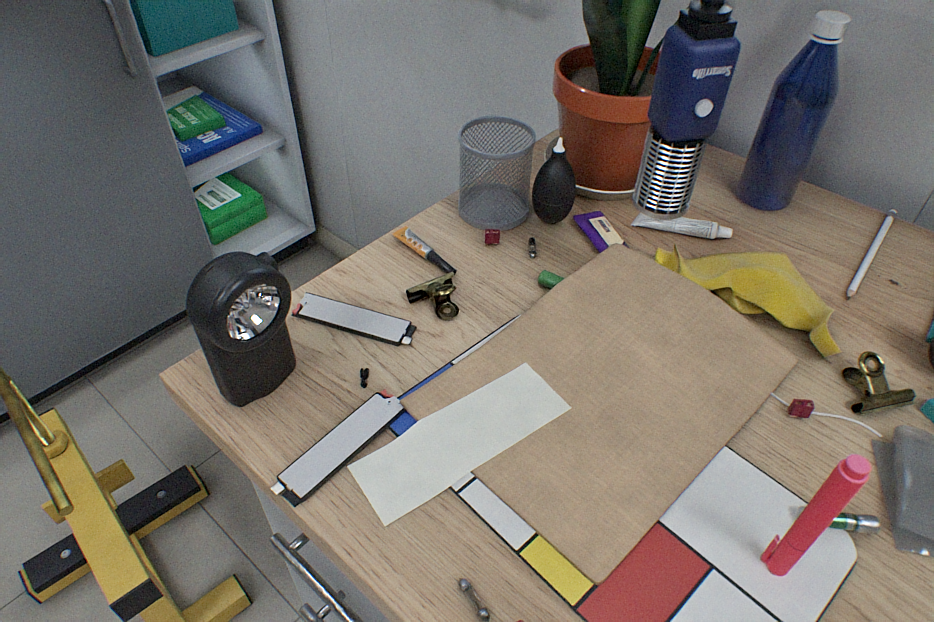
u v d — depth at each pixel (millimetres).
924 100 706
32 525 1260
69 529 1255
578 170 766
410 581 450
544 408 547
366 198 1588
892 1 680
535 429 532
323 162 1637
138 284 1437
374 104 1370
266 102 1575
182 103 1624
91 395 1484
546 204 705
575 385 564
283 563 1213
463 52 1123
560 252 705
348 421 535
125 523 1205
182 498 1251
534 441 524
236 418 545
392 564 458
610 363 579
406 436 529
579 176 772
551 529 471
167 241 1440
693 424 538
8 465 1353
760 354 591
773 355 591
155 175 1344
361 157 1508
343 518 483
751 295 627
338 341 609
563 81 699
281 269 1800
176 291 1523
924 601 445
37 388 1375
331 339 610
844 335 622
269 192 1828
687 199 523
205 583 1185
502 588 447
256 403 557
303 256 1841
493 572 455
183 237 1466
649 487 496
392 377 579
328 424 542
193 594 1170
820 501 389
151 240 1409
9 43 1046
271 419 545
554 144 827
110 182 1280
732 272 633
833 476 375
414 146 1353
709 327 604
